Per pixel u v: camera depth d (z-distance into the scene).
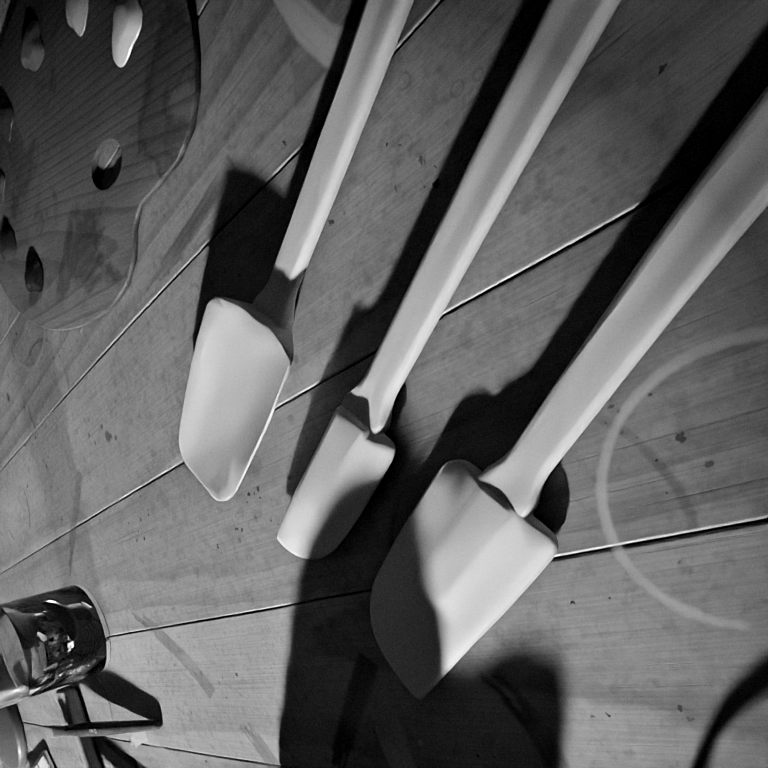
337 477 0.238
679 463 0.153
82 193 0.344
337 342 0.236
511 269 0.174
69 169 0.348
